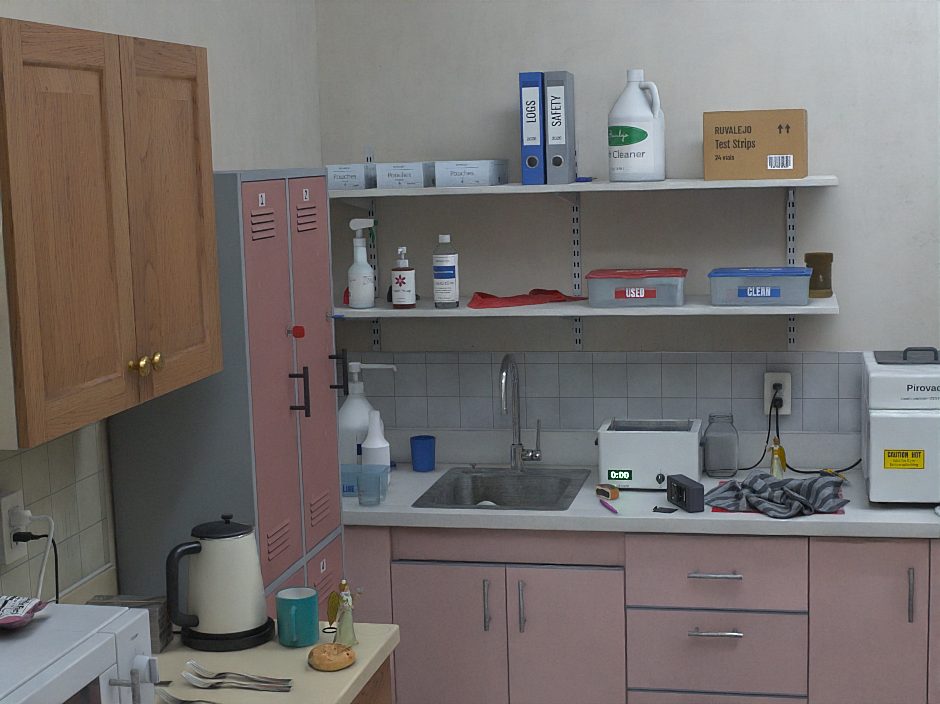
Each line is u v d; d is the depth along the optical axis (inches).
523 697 152.91
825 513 145.74
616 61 165.31
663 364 168.43
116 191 95.16
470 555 152.79
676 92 164.36
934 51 157.92
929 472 144.42
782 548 145.06
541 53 166.97
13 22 82.41
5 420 84.21
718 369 167.17
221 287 115.57
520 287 171.14
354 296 162.73
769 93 162.23
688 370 167.91
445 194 157.08
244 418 116.65
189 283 106.80
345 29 171.41
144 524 119.78
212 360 110.87
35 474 107.57
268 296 120.75
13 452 104.52
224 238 114.97
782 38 161.13
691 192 165.51
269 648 109.91
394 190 158.17
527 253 170.42
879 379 145.98
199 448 117.82
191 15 136.54
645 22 164.04
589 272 160.26
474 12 167.95
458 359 173.50
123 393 96.14
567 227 169.03
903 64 158.79
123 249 96.16
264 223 119.86
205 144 109.58
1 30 81.15
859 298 163.14
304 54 168.09
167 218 103.05
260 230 118.92
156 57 101.12
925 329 162.07
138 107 98.97
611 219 167.83
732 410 167.45
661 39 163.92
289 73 163.11
